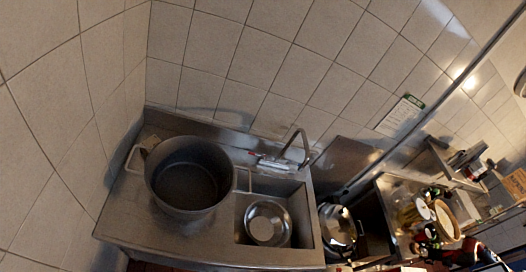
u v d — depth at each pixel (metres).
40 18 0.217
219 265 0.699
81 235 0.510
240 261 0.735
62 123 0.361
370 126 1.055
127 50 0.595
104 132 0.594
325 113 1.001
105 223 0.636
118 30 0.490
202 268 1.161
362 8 0.629
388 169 1.365
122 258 1.018
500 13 0.512
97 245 0.643
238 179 1.147
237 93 0.932
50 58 0.273
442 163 0.951
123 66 0.606
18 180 0.245
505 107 0.873
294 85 0.893
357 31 0.695
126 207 0.714
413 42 0.692
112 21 0.441
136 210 0.724
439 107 0.901
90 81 0.437
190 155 0.946
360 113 0.992
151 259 1.082
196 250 0.709
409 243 1.078
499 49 0.624
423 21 0.620
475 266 1.761
